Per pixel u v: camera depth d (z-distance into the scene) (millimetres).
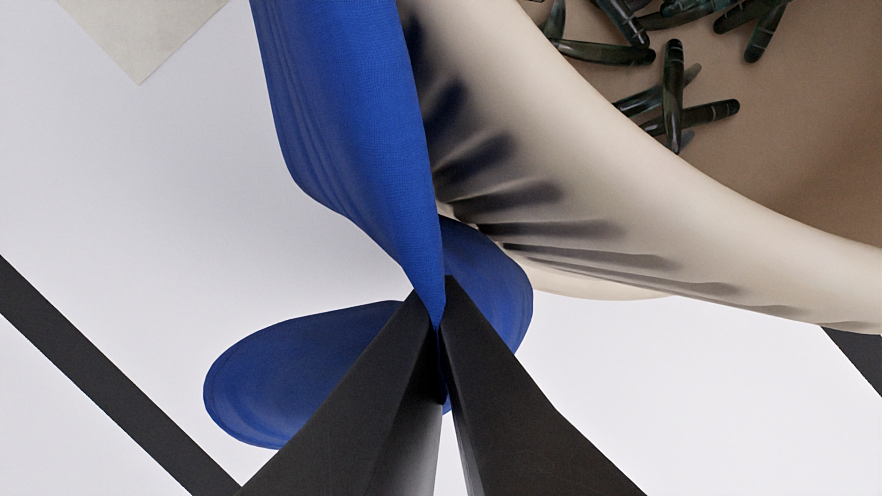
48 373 339
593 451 70
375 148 95
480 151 133
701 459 364
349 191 113
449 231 174
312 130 122
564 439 72
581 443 72
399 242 97
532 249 213
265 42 148
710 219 99
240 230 338
